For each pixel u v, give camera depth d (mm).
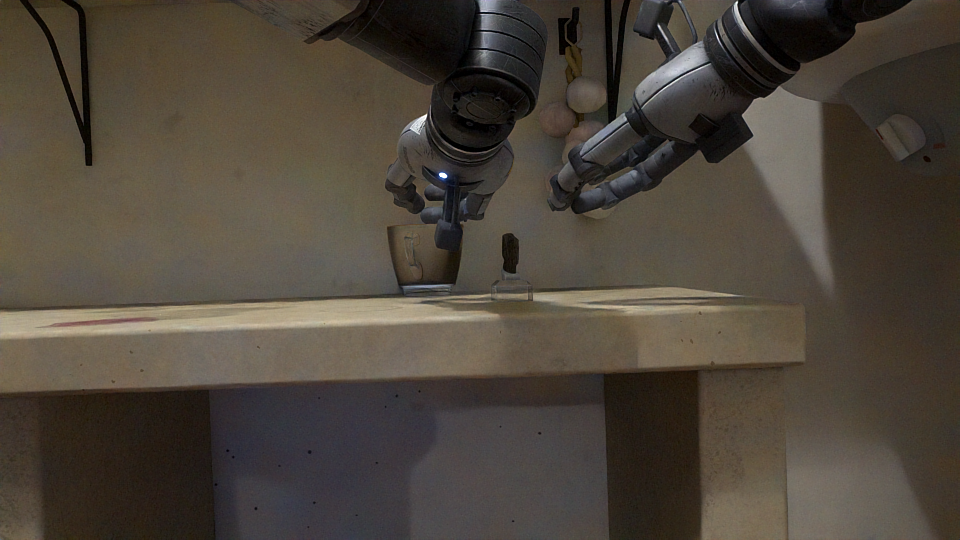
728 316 525
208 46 909
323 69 913
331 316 559
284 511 923
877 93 661
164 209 911
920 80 612
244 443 920
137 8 906
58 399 570
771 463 554
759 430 553
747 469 553
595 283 927
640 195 927
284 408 920
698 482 561
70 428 586
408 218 920
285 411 920
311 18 394
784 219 932
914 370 940
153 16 906
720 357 526
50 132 906
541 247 925
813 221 933
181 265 913
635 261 928
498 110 452
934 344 940
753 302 548
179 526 800
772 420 553
